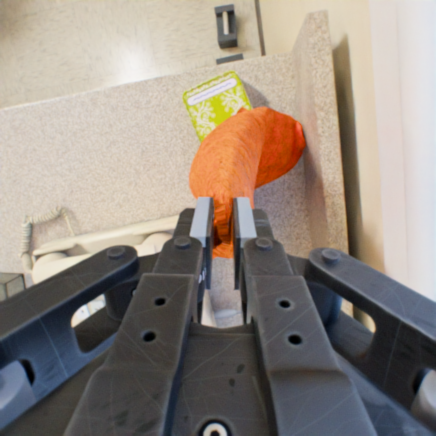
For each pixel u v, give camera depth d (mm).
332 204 285
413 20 113
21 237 442
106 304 88
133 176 405
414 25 113
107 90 387
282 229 397
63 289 72
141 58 1244
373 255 283
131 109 388
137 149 397
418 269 133
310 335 53
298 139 342
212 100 348
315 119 277
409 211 133
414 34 113
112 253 84
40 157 415
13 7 1261
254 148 220
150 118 387
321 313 85
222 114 350
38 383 68
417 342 62
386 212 203
